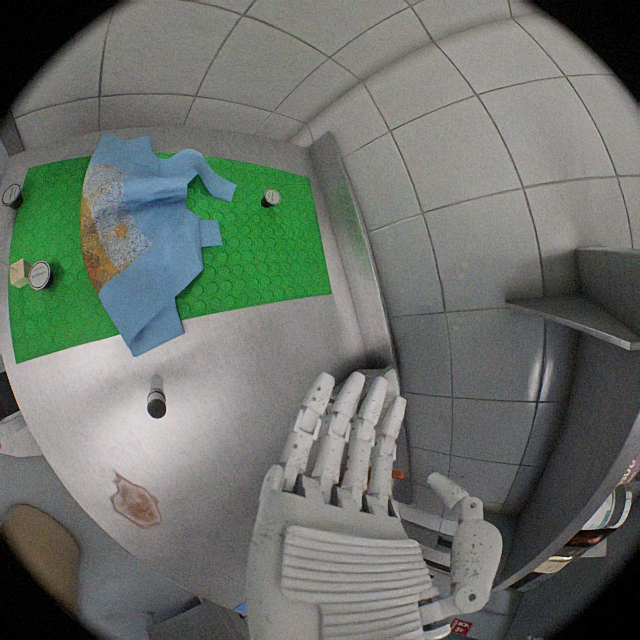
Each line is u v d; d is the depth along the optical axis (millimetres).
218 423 286
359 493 93
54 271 122
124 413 190
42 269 97
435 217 340
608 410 89
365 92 297
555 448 238
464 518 67
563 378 235
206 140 265
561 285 212
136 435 196
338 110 359
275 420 357
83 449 134
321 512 68
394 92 262
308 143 457
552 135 120
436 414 469
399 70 223
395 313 473
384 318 475
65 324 138
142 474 188
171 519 196
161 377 235
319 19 105
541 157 157
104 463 151
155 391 150
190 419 257
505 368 325
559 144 120
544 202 189
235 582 223
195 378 270
